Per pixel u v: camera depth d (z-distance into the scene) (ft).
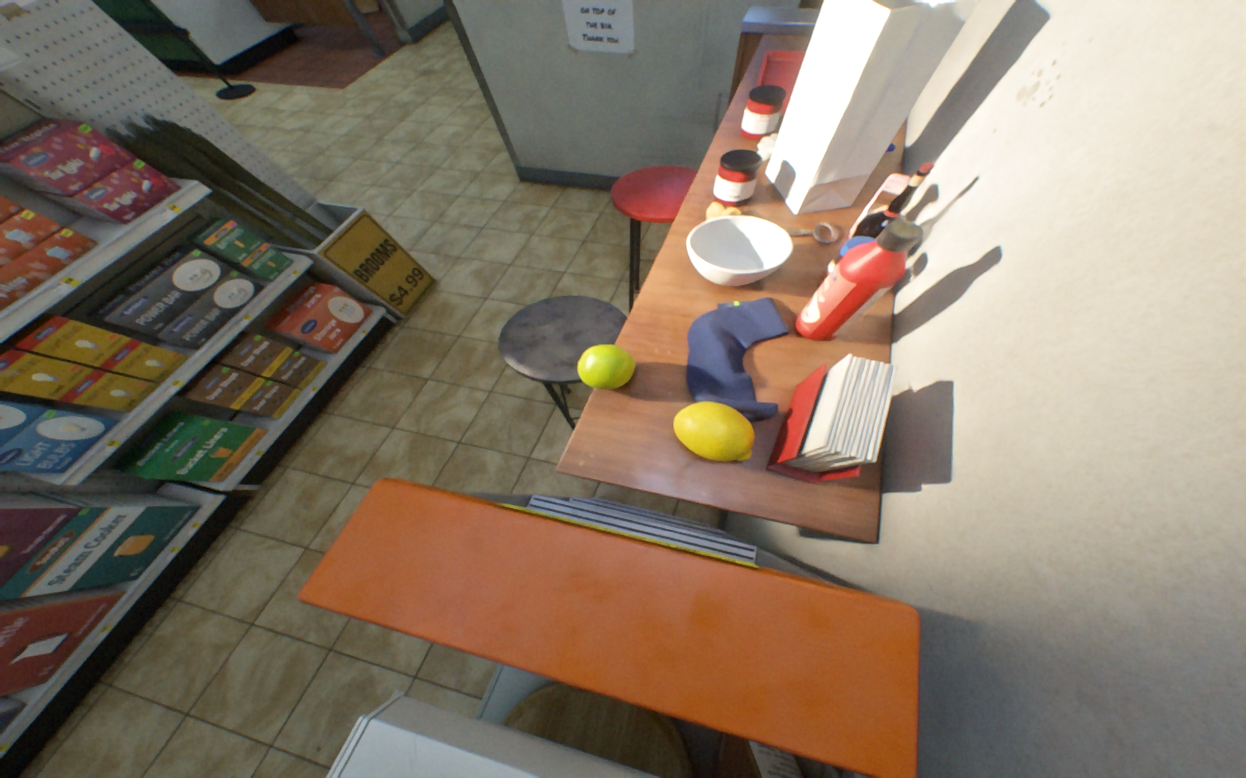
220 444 3.978
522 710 1.347
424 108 8.775
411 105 8.867
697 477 1.332
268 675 3.653
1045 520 0.724
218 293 3.623
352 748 0.684
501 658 0.737
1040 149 1.079
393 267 5.233
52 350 2.811
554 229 6.583
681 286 1.762
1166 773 0.475
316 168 7.770
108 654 3.689
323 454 4.732
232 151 3.815
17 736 3.207
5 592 2.922
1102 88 0.932
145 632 3.870
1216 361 0.557
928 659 0.881
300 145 8.217
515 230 6.611
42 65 2.720
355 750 0.680
